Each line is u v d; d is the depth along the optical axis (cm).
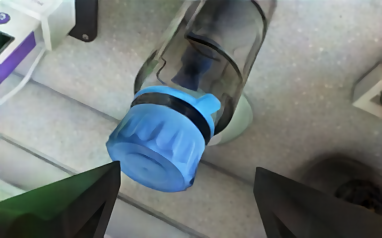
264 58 30.9
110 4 34.2
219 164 47.4
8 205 8.2
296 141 37.1
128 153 18.8
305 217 8.3
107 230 43.4
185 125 18.2
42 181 46.0
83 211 9.3
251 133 39.4
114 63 40.9
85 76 45.7
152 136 17.3
